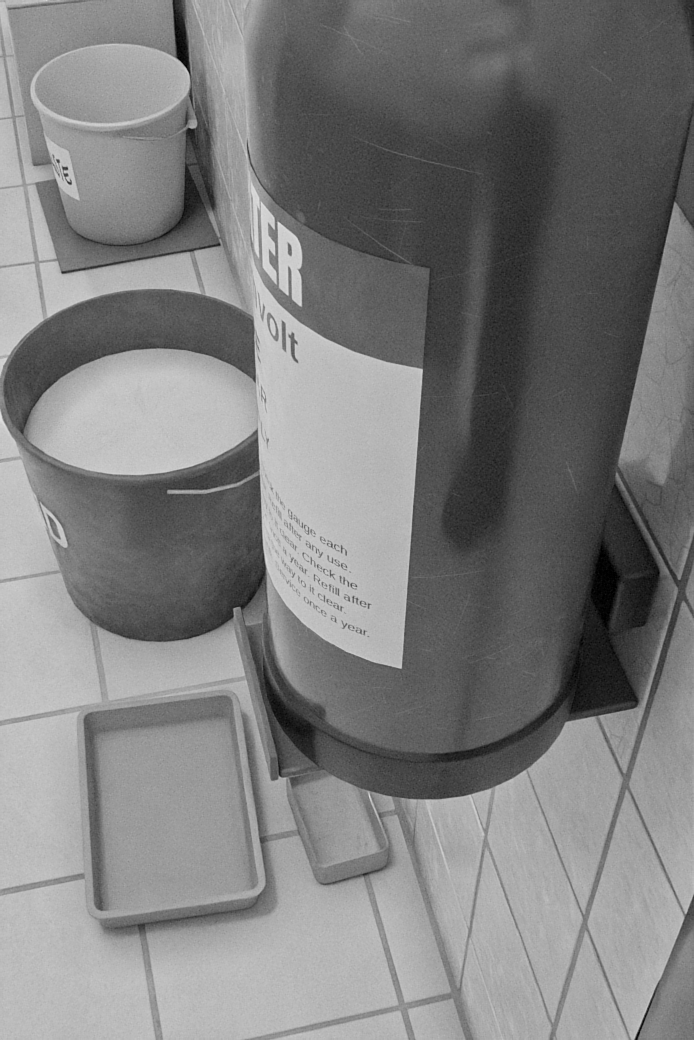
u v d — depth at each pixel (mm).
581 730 781
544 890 909
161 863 1319
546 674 615
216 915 1287
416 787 639
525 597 559
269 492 572
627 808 728
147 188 1895
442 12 392
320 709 630
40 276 1921
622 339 486
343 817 1356
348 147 417
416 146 407
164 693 1455
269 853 1331
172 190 1934
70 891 1302
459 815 1115
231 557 1433
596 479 537
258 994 1237
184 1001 1232
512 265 434
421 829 1278
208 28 1788
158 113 1819
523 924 976
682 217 553
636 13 403
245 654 684
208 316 1472
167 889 1301
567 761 815
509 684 600
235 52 1603
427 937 1275
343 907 1294
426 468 498
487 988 1125
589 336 469
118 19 1965
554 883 883
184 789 1373
